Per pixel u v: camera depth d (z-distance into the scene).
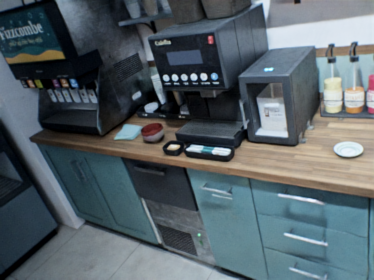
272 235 1.473
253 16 1.455
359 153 1.199
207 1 1.504
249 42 1.445
